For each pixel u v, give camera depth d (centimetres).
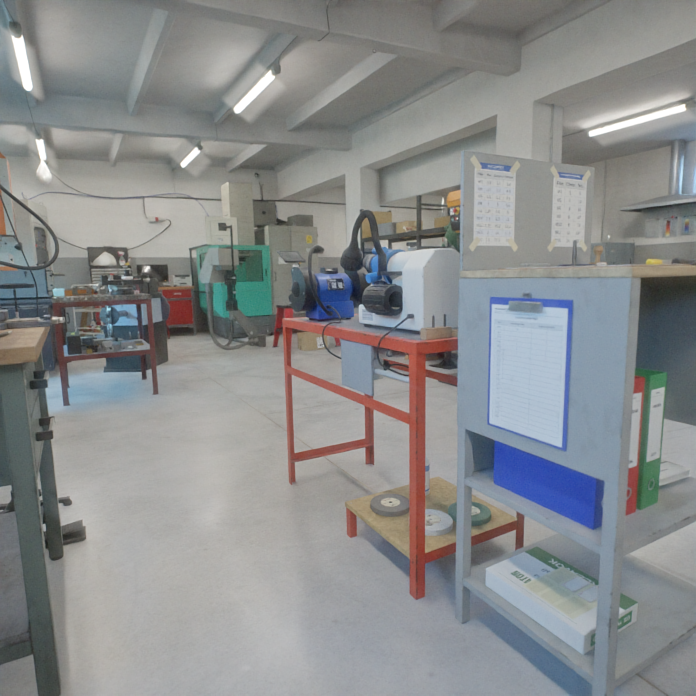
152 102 568.5
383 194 737.3
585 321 98.7
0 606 122.4
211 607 150.7
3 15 368.4
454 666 126.3
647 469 114.4
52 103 531.1
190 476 250.3
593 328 97.3
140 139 719.5
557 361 104.7
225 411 370.0
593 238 848.9
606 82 396.9
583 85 403.3
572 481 110.0
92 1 355.6
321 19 348.9
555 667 125.3
